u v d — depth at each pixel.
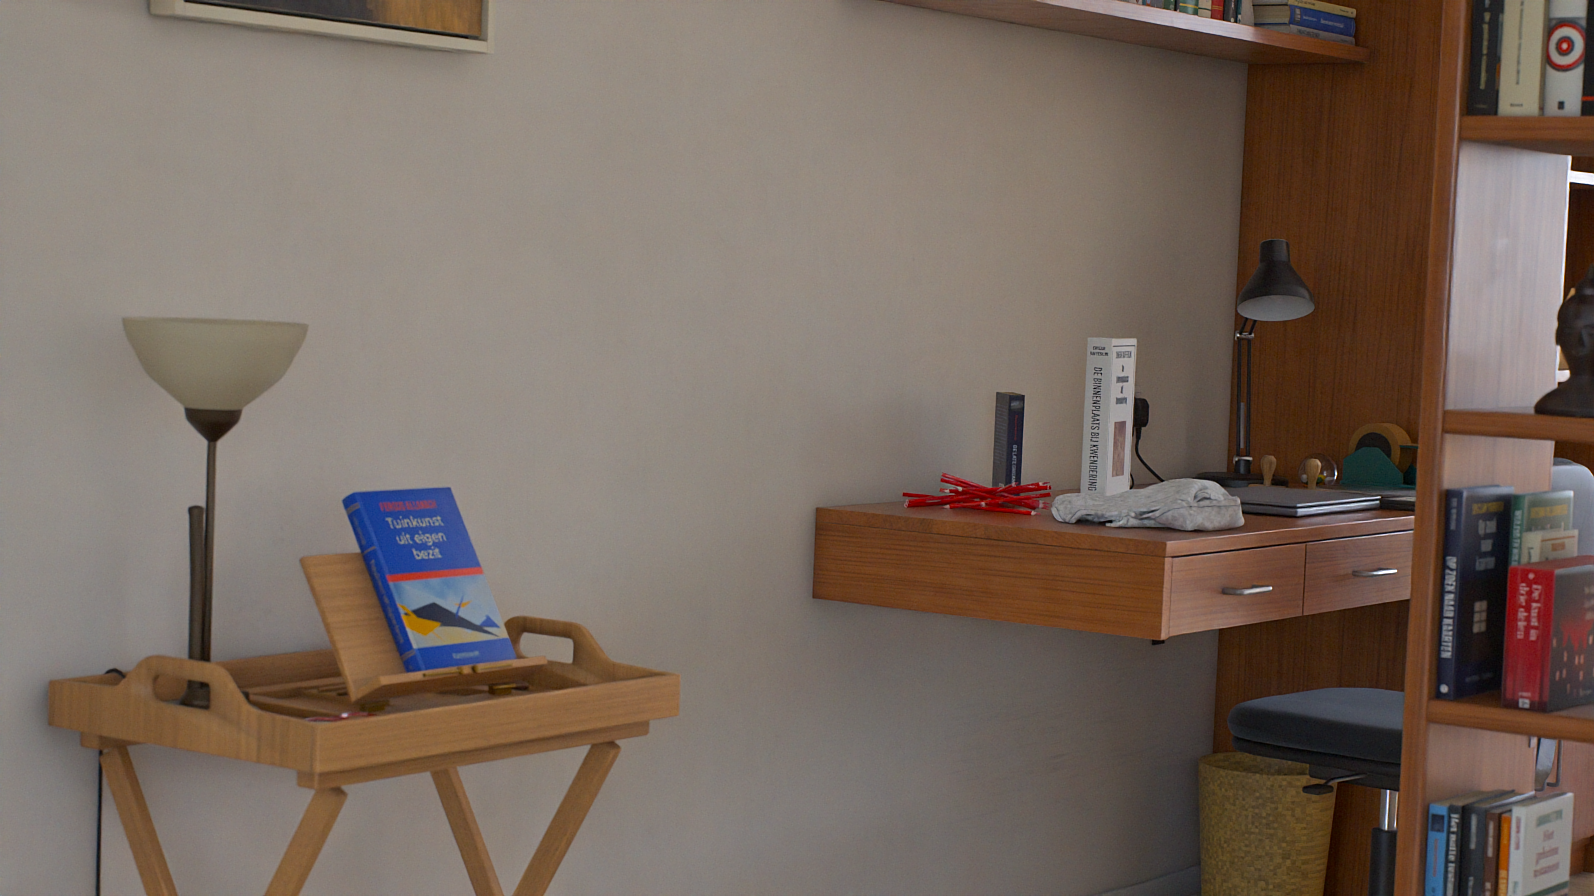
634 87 4.193
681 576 4.361
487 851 3.771
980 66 4.923
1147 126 5.392
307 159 3.685
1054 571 4.382
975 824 5.079
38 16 3.332
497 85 3.960
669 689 3.629
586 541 4.178
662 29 4.235
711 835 4.466
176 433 3.542
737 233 4.413
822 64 4.558
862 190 4.670
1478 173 3.381
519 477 4.052
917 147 4.787
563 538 4.136
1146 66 5.373
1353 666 5.595
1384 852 5.019
